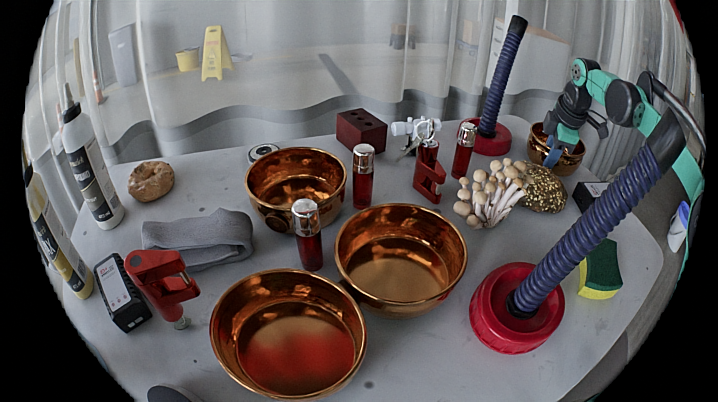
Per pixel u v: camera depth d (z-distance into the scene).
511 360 0.194
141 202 0.355
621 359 0.189
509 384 0.170
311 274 0.240
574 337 0.195
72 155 0.221
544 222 0.357
